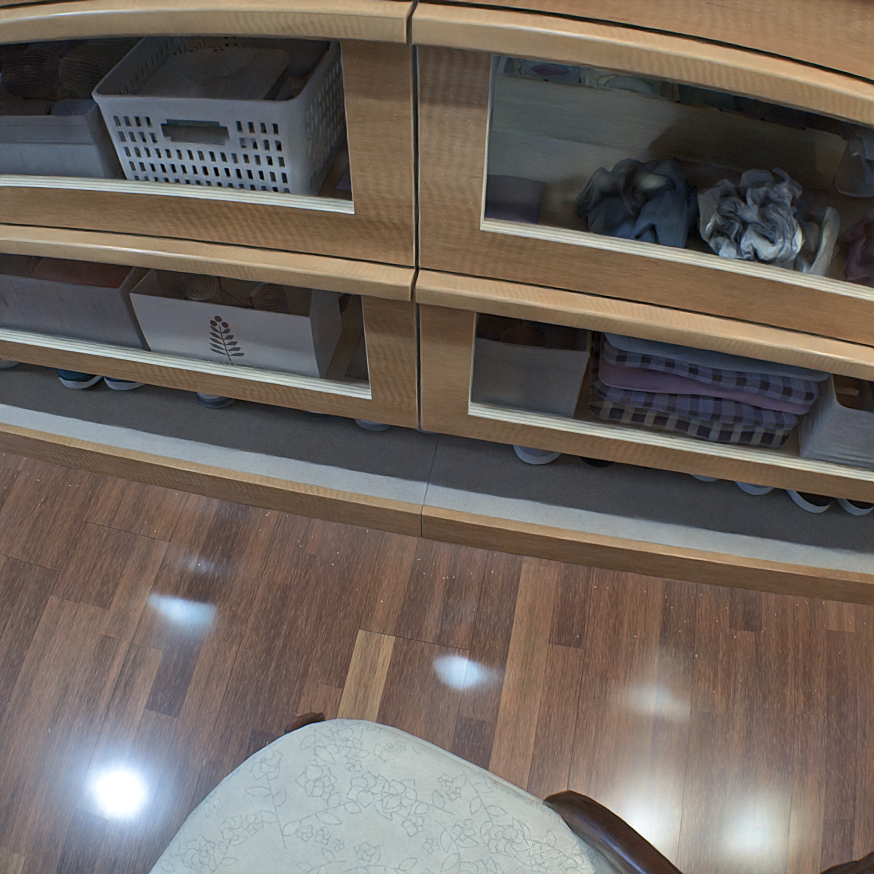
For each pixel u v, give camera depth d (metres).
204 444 1.291
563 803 0.658
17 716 1.073
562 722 1.110
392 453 1.289
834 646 1.175
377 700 1.127
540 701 1.130
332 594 1.228
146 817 1.000
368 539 1.288
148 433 1.302
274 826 0.613
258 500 1.297
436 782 0.648
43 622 1.173
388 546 1.281
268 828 0.612
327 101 0.782
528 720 1.112
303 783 0.643
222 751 1.069
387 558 1.268
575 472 1.274
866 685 1.131
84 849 0.960
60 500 1.312
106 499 1.317
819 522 1.221
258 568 1.251
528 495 1.247
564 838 0.626
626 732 1.100
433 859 0.596
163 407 1.336
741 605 1.223
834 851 0.970
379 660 1.165
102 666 1.136
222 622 1.192
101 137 0.767
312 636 1.184
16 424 1.306
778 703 1.121
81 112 0.781
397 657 1.168
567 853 0.612
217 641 1.173
